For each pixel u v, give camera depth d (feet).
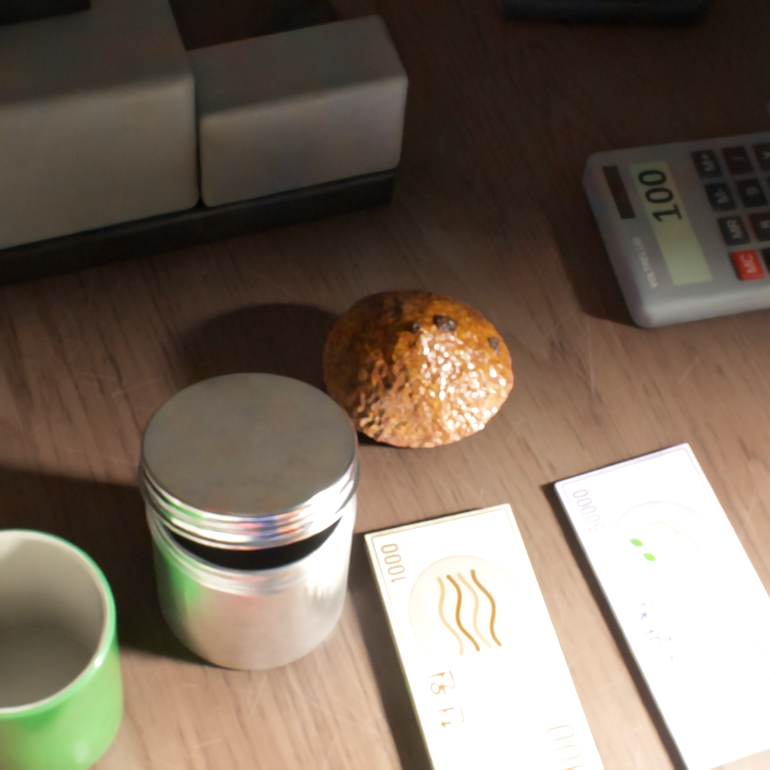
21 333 2.884
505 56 3.235
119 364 2.865
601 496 2.774
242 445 2.383
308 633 2.561
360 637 2.651
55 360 2.862
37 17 2.653
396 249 3.007
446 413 2.681
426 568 2.679
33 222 2.792
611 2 3.245
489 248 3.019
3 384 2.835
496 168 3.105
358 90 2.762
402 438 2.683
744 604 2.695
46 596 2.510
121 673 2.602
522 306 2.963
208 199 2.881
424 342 2.670
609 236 2.994
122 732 2.558
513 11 3.252
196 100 2.732
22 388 2.833
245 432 2.402
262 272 2.969
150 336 2.895
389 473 2.792
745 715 2.605
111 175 2.752
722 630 2.671
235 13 3.121
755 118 3.193
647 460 2.811
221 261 2.976
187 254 2.979
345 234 3.017
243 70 2.761
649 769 2.572
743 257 2.960
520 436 2.838
